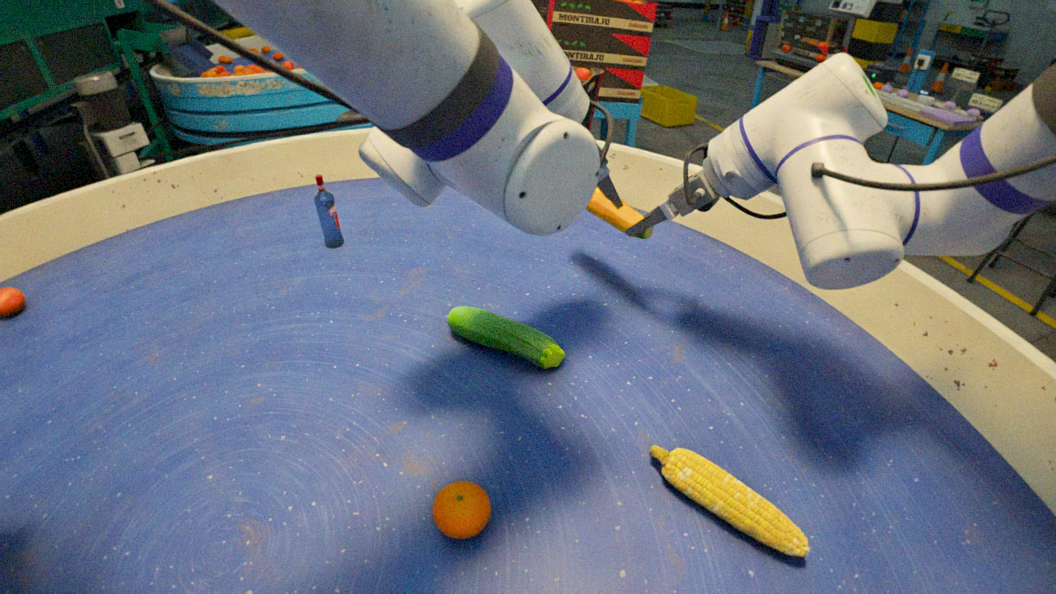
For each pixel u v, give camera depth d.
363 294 0.828
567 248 0.949
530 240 0.973
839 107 0.452
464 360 0.701
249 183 1.165
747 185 0.563
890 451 0.555
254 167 1.158
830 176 0.413
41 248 0.913
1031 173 0.341
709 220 0.993
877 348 0.712
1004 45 7.472
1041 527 0.458
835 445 0.568
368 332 0.748
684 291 0.838
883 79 2.669
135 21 2.518
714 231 0.990
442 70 0.276
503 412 0.624
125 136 1.834
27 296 0.816
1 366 0.658
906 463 0.539
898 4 4.208
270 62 0.291
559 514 0.507
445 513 0.460
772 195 0.893
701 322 0.770
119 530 0.461
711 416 0.614
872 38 4.401
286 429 0.590
